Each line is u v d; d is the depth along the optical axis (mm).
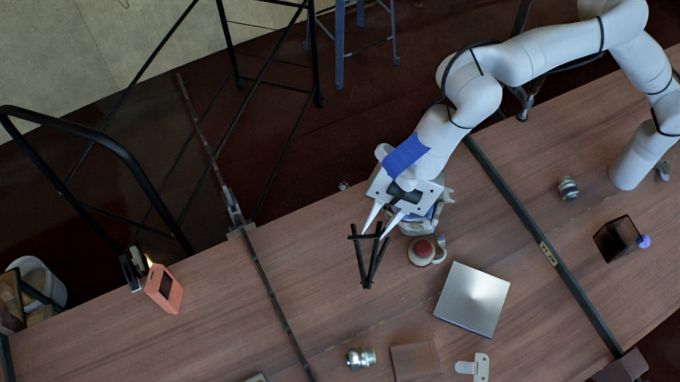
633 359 945
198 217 2422
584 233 1164
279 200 2462
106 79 2755
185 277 1132
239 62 2958
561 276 1102
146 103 2816
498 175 1214
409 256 1123
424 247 1101
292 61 2948
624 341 1020
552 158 1279
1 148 2690
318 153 2599
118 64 2716
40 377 1003
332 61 2939
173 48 2825
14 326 1066
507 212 1200
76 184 2540
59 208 2464
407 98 2779
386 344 1045
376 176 841
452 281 1095
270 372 1018
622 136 1315
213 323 1075
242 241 1177
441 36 3042
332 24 3113
